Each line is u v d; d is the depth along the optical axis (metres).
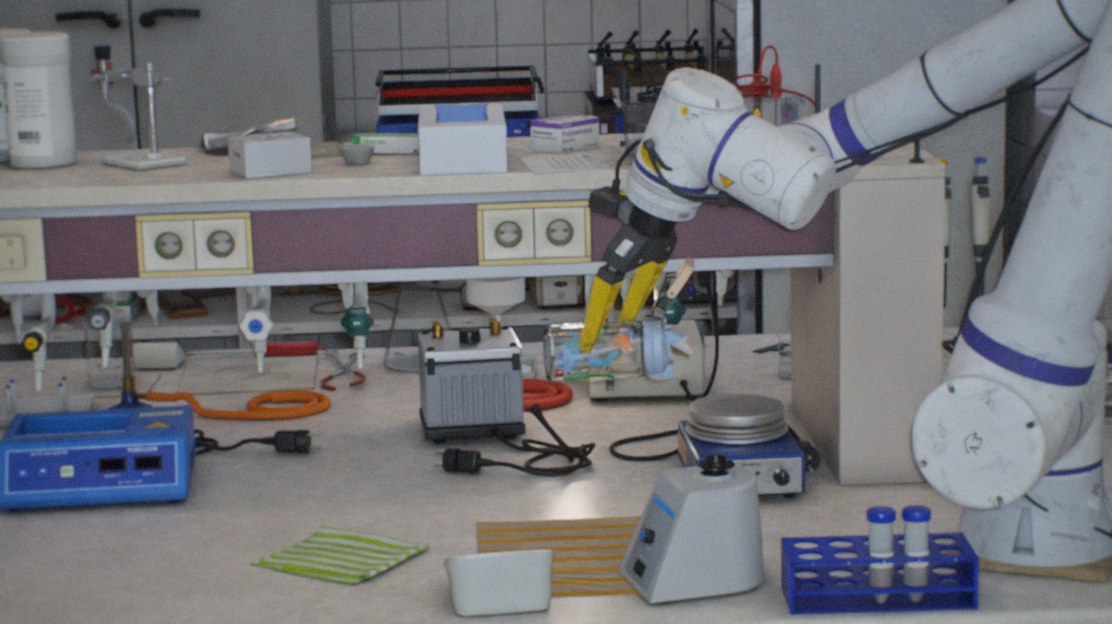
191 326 6.185
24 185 3.035
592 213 3.063
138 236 3.031
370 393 3.692
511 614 2.629
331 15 6.831
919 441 2.561
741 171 2.643
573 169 3.043
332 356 3.963
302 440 3.328
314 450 3.356
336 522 3.000
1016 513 2.725
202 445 3.351
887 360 3.071
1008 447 2.512
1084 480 2.724
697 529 2.642
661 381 3.582
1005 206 2.560
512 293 3.867
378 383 3.758
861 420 3.088
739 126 2.654
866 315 3.056
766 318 5.466
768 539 2.881
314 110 6.152
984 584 2.690
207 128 6.147
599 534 2.916
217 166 3.166
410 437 3.415
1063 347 2.488
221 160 3.224
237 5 6.079
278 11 6.088
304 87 6.137
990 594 2.655
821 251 3.091
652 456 3.255
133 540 2.945
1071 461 2.710
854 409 3.084
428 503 3.075
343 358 3.946
